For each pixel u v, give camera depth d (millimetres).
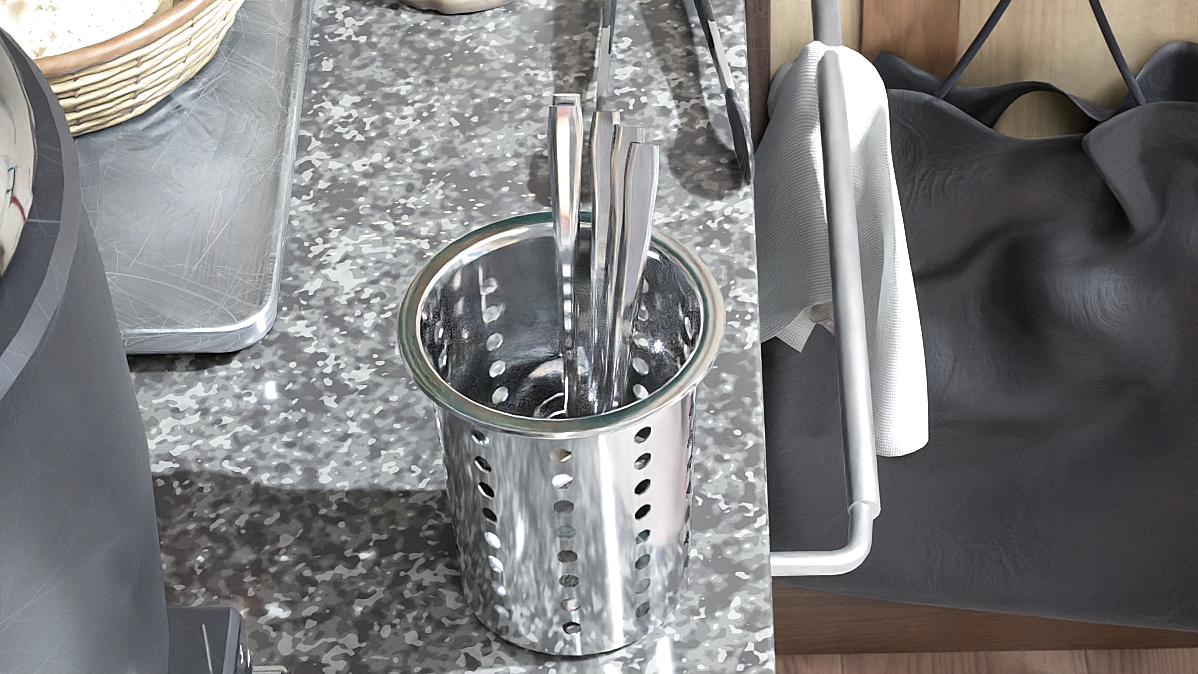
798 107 1500
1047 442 2028
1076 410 1998
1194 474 1990
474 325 1114
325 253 1297
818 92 1480
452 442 1071
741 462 1199
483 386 1135
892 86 1866
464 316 1106
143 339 1234
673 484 1086
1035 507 2051
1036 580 2077
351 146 1348
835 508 2064
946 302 1979
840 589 2117
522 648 1132
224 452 1212
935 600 2105
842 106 1466
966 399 1996
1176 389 1968
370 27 1411
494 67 1386
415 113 1364
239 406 1231
